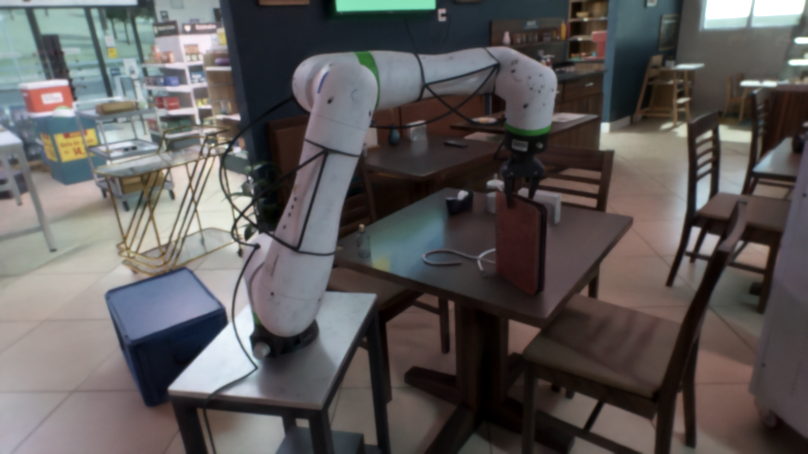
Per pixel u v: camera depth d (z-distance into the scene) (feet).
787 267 5.202
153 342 6.578
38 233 13.716
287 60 10.145
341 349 3.678
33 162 20.774
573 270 4.553
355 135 2.824
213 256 11.520
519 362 6.944
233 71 9.722
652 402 4.383
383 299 6.171
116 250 12.216
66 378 7.535
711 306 8.333
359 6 10.785
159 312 7.137
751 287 8.562
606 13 26.282
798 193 4.980
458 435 5.720
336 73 2.731
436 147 9.629
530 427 5.288
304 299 2.979
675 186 14.247
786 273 5.222
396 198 11.178
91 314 9.320
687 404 5.500
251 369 3.518
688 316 3.953
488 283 4.418
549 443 5.730
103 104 14.490
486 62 3.657
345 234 10.347
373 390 4.711
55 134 17.864
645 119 23.752
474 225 5.729
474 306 4.219
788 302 5.240
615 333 5.219
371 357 4.573
